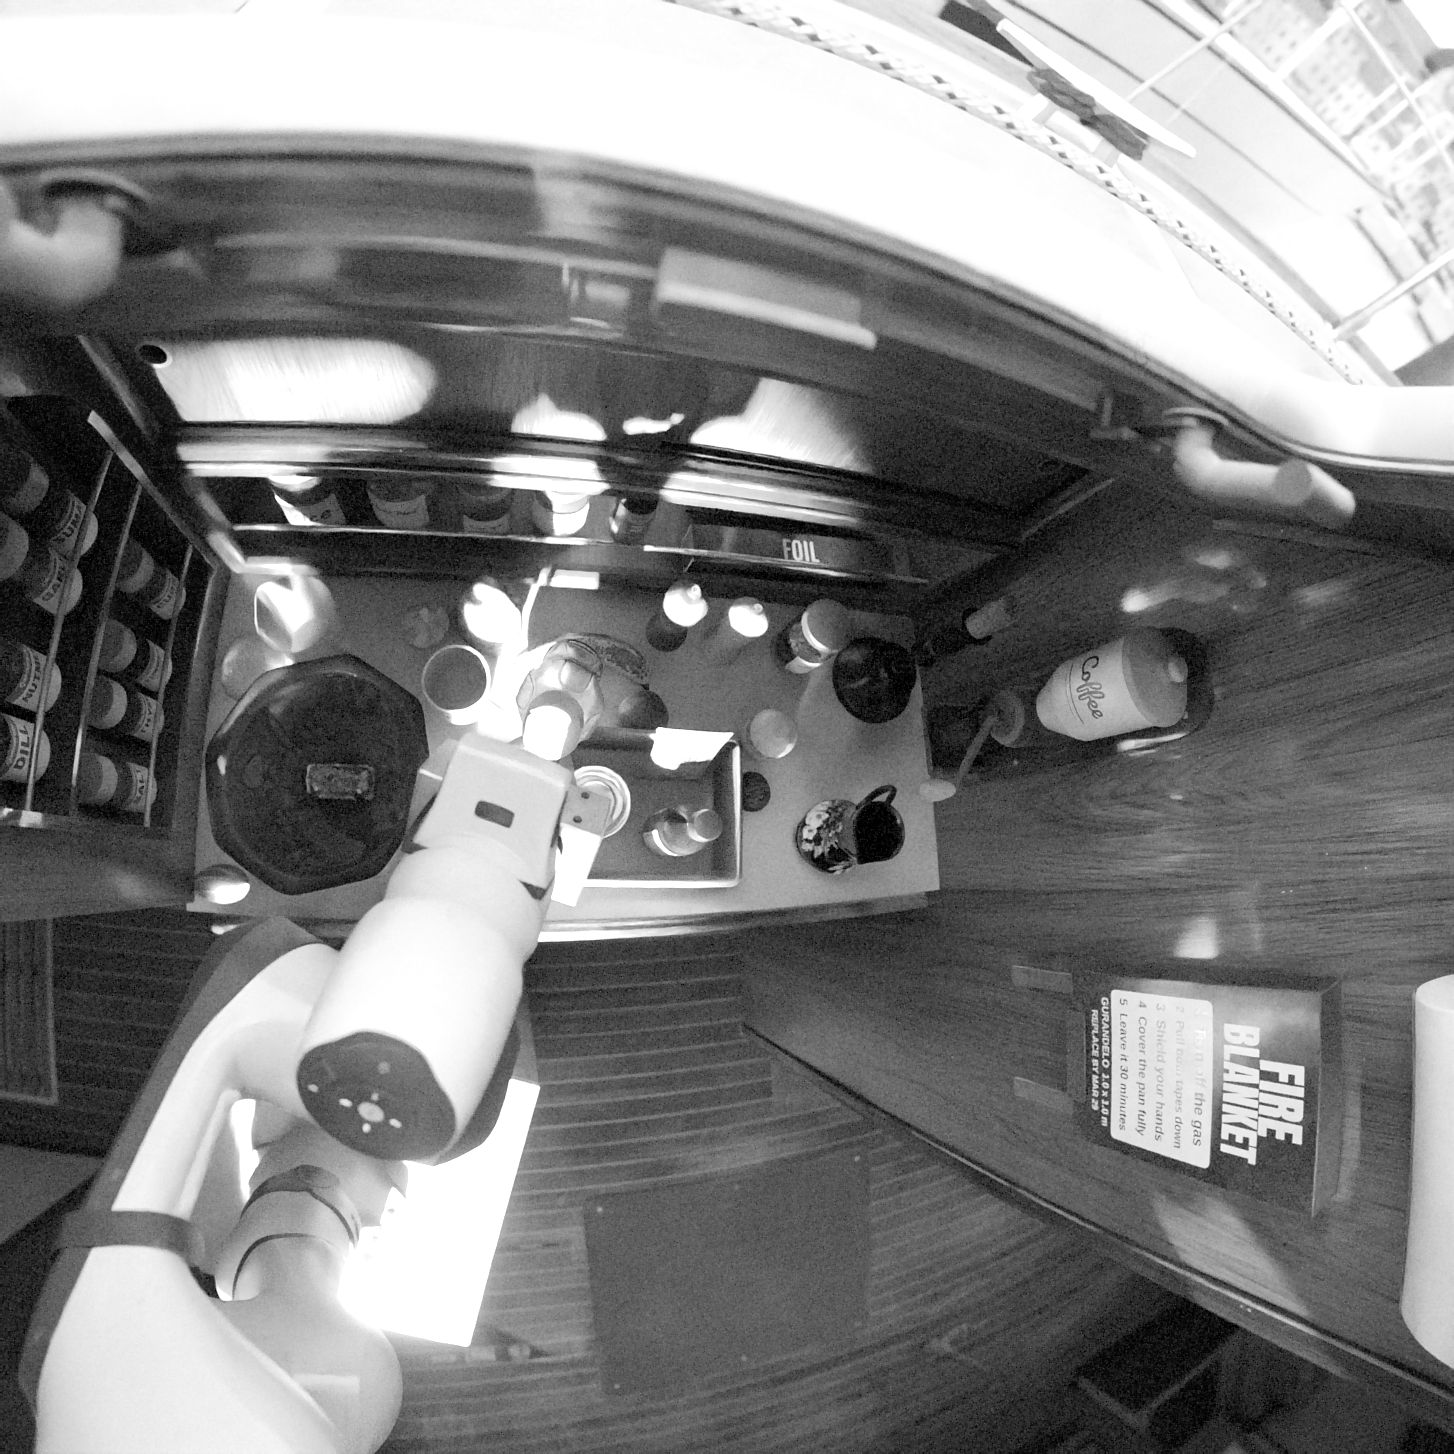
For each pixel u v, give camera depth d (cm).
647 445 56.3
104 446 33.0
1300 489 14.4
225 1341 12.5
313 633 70.3
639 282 21.5
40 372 29.0
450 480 54.0
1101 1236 50.2
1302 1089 32.9
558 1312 125.2
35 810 30.4
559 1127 140.5
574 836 38.6
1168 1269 41.6
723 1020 160.5
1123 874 58.5
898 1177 162.7
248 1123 53.2
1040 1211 59.2
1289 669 42.3
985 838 80.2
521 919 30.3
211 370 38.4
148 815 42.2
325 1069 19.5
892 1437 136.0
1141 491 57.1
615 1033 151.3
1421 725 31.4
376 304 24.3
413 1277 53.8
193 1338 11.8
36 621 32.9
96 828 34.3
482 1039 23.1
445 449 50.3
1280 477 15.0
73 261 8.2
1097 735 55.5
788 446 59.0
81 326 21.6
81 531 31.8
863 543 90.9
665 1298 133.9
